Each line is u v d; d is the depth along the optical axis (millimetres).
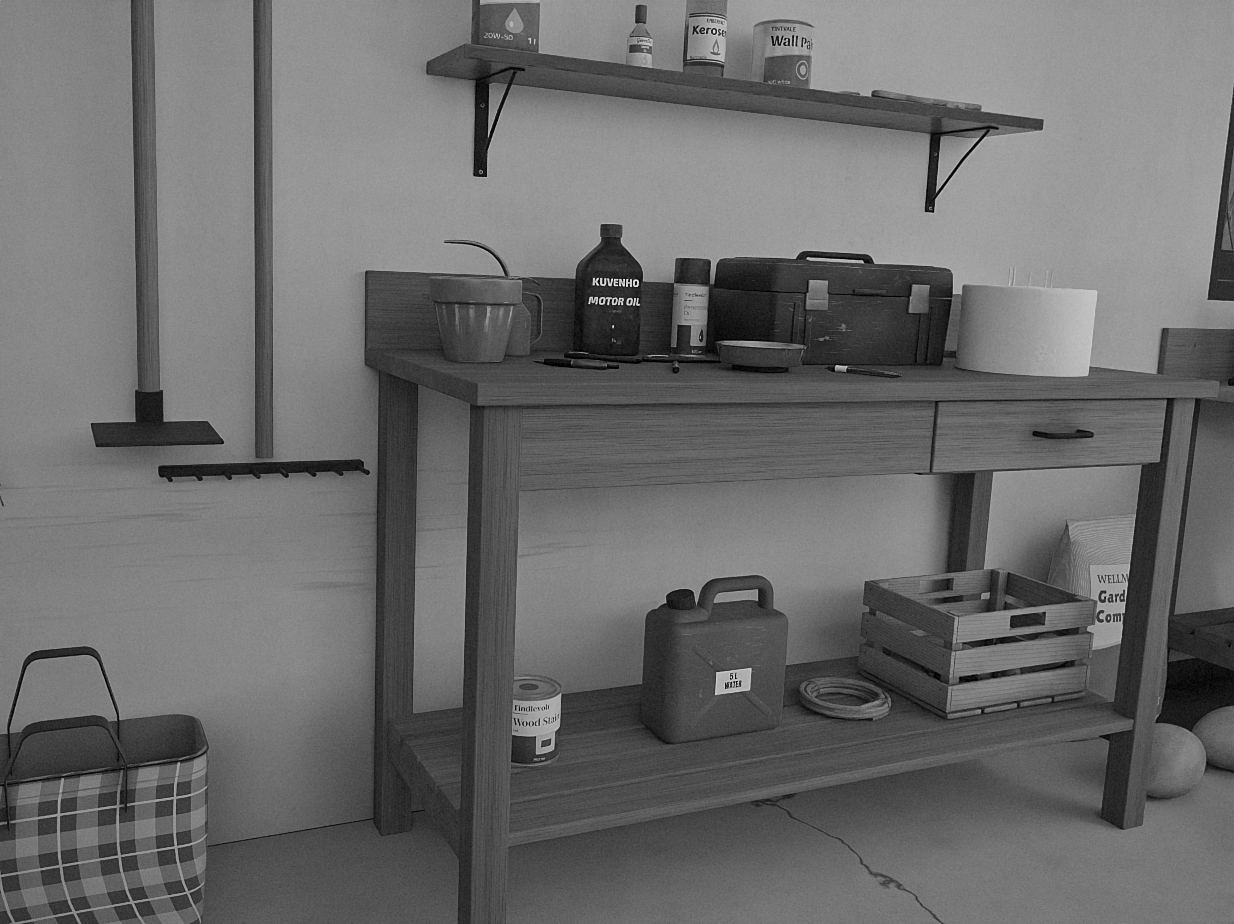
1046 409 1950
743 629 1982
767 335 1995
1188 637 2821
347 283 1955
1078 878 2026
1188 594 3031
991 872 2034
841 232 2374
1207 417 2953
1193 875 2055
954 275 2521
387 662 2016
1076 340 2017
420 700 2135
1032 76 2526
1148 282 2783
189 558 1915
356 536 2033
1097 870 2057
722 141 2221
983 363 2054
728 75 2204
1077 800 2337
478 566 1549
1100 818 2261
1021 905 1929
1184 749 2335
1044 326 1998
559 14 2041
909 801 2298
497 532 1550
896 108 2143
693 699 1960
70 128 1739
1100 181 2663
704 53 2039
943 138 2449
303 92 1876
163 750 1753
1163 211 2766
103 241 1783
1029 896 1959
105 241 1785
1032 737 2075
